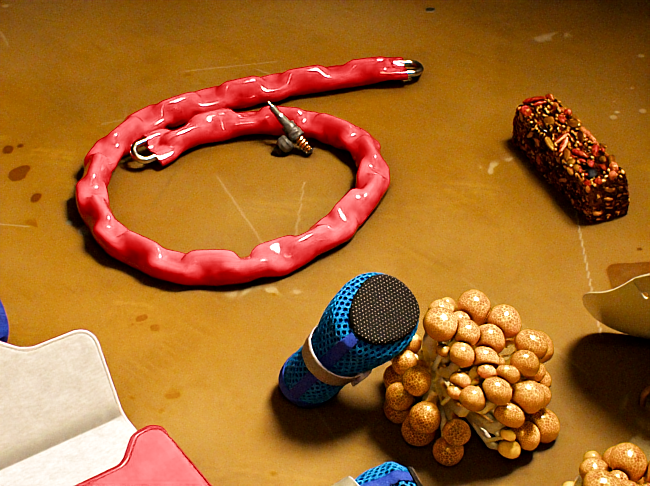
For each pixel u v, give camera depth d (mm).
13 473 1056
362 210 1245
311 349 1061
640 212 1255
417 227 1250
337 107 1378
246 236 1248
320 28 1476
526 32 1459
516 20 1475
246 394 1115
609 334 1150
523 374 1038
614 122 1348
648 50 1429
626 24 1463
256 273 1194
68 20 1499
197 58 1444
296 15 1494
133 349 1154
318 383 1072
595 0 1496
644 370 1121
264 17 1493
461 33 1461
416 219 1257
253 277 1195
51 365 1069
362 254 1227
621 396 1103
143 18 1498
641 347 1139
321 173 1307
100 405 1084
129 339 1162
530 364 1036
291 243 1204
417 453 1068
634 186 1280
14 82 1423
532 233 1240
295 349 1148
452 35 1459
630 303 1066
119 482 1003
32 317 1184
